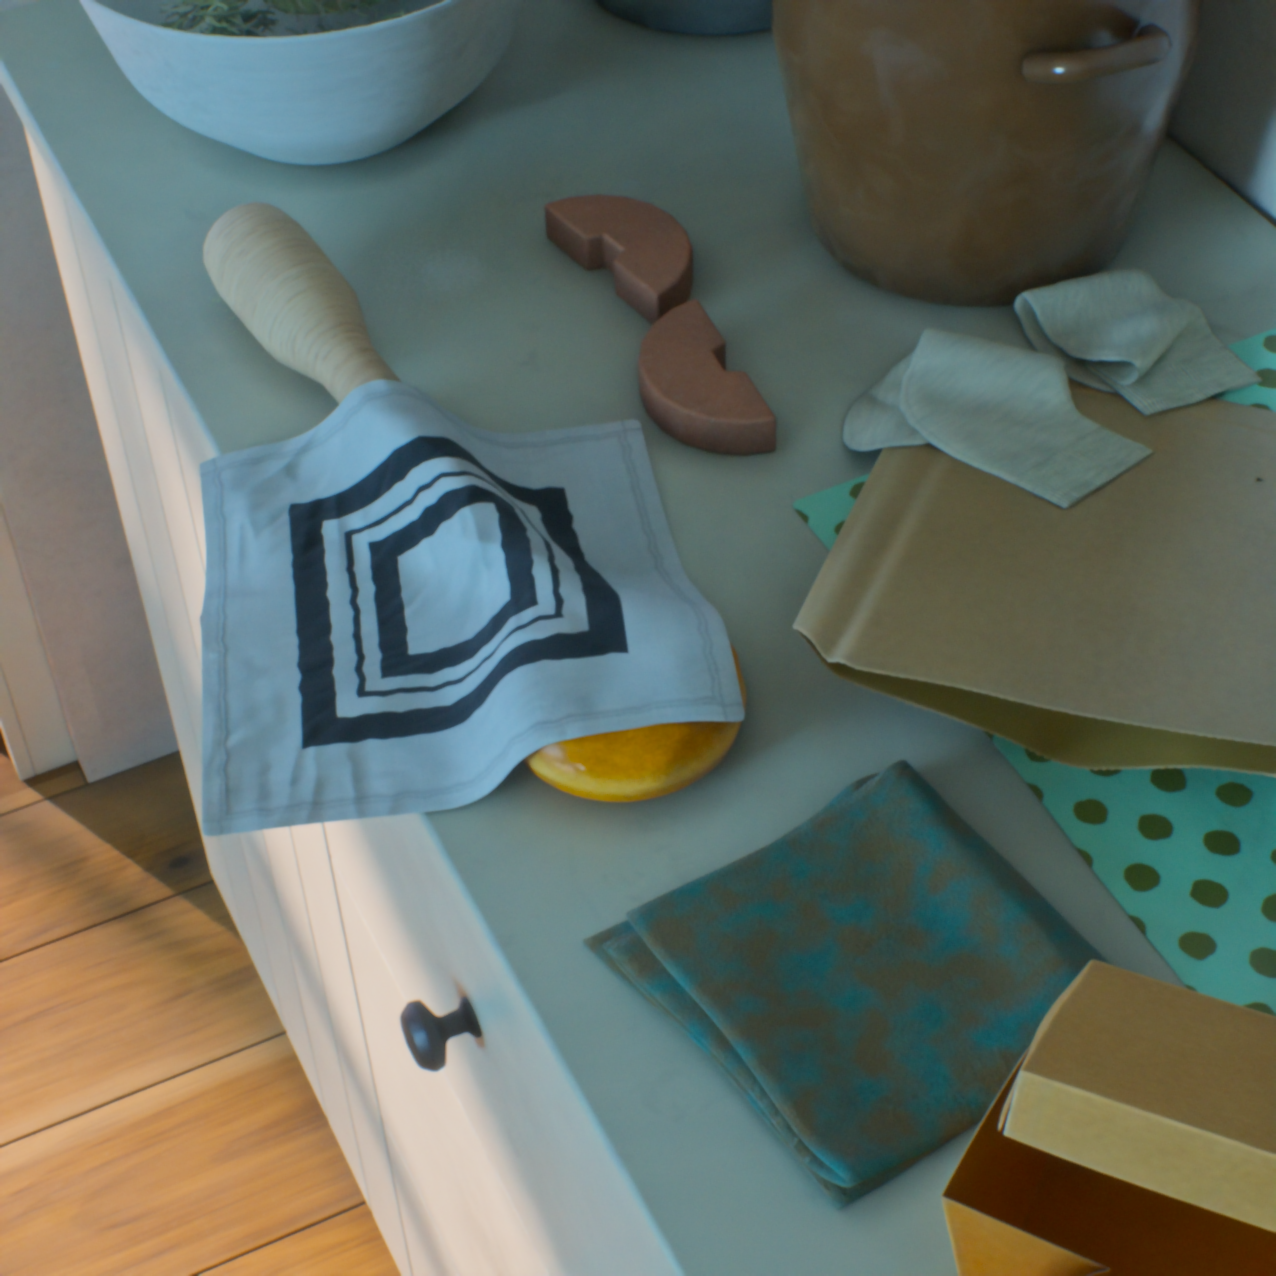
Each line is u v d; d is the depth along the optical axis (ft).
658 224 4.018
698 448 3.727
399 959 4.062
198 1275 5.994
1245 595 3.313
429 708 3.354
